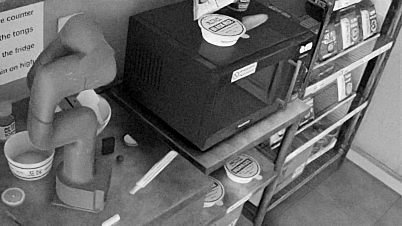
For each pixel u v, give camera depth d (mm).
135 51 1623
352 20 2264
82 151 1226
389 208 2821
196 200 1467
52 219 1271
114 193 1382
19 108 1532
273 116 1793
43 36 1480
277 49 1572
